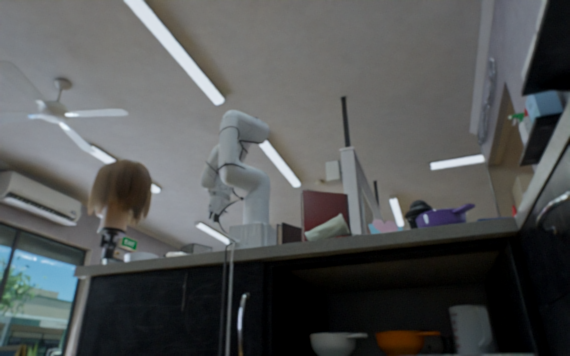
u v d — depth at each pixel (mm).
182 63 2914
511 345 1059
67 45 2828
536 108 1660
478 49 2860
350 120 3701
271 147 4098
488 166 3568
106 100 3411
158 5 2520
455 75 3130
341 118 3672
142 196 1429
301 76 3143
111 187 1405
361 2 2503
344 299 1547
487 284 1326
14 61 2973
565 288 627
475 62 2995
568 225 570
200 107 3511
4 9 2545
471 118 3655
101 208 1380
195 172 4666
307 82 3210
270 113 3598
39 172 4653
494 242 903
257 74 3121
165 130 3845
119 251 5952
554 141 565
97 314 1203
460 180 4886
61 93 3158
